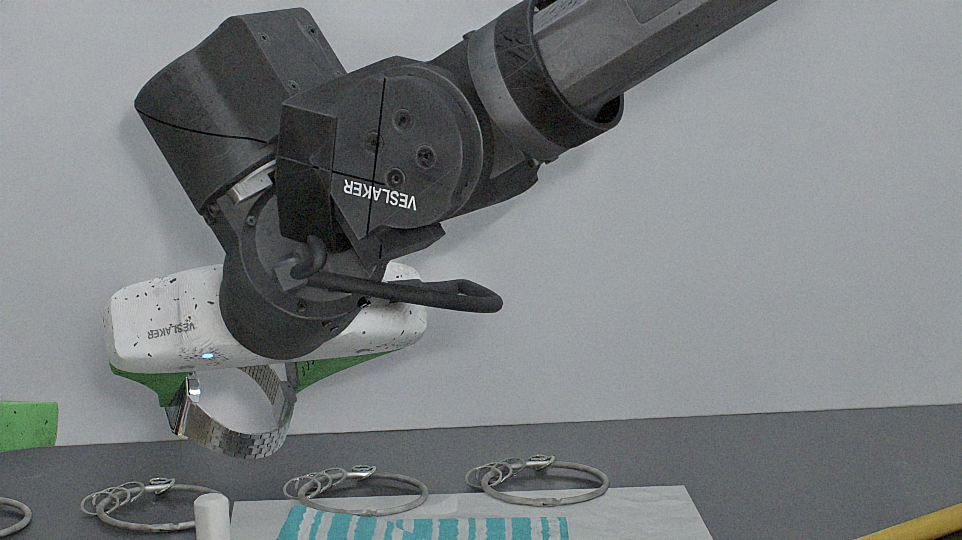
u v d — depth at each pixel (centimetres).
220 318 91.1
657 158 157.7
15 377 155.6
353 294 83.7
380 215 79.6
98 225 154.2
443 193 78.1
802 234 159.9
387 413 159.1
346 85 82.6
